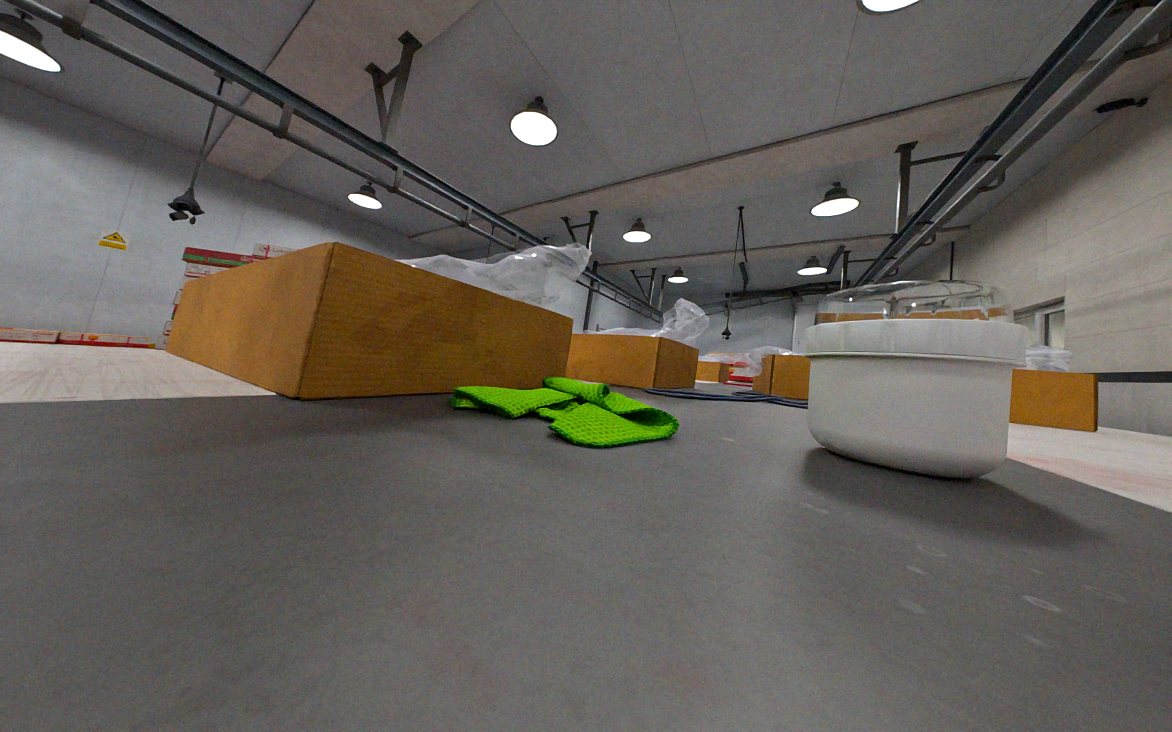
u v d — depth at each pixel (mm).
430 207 2633
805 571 82
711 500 122
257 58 2755
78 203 3673
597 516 101
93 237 3770
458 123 3320
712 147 3329
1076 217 2769
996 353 174
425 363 320
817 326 234
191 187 1636
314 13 2268
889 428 190
